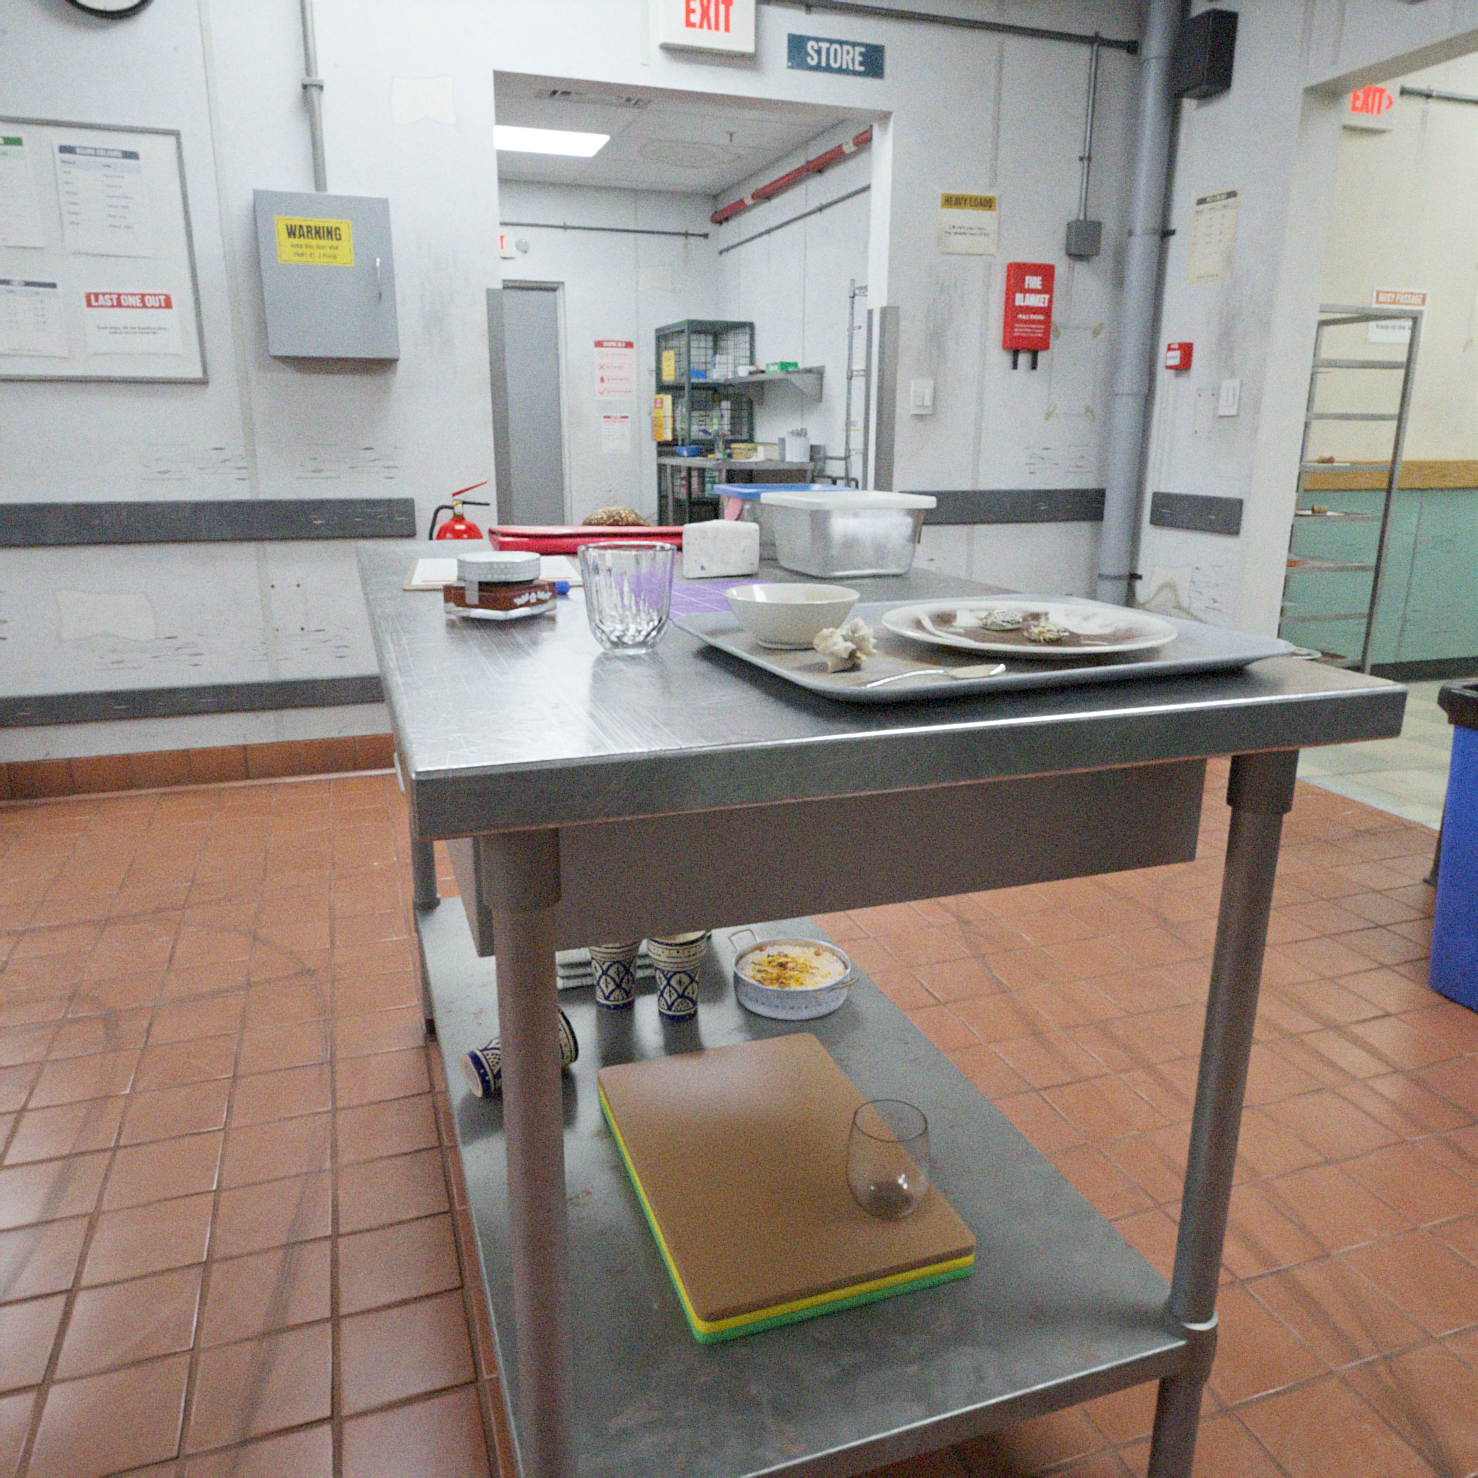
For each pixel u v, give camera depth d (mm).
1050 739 795
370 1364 1377
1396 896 2789
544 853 743
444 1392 1340
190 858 2985
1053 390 4205
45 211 3056
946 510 4159
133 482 3296
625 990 1692
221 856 3001
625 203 8187
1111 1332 1098
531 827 686
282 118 3192
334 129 3241
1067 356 4189
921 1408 1011
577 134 6673
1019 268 3997
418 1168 1743
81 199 3075
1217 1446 1272
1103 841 1019
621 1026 1655
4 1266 1532
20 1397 1327
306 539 3489
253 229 3237
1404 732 4316
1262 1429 1294
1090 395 4262
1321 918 2659
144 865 2937
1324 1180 1729
